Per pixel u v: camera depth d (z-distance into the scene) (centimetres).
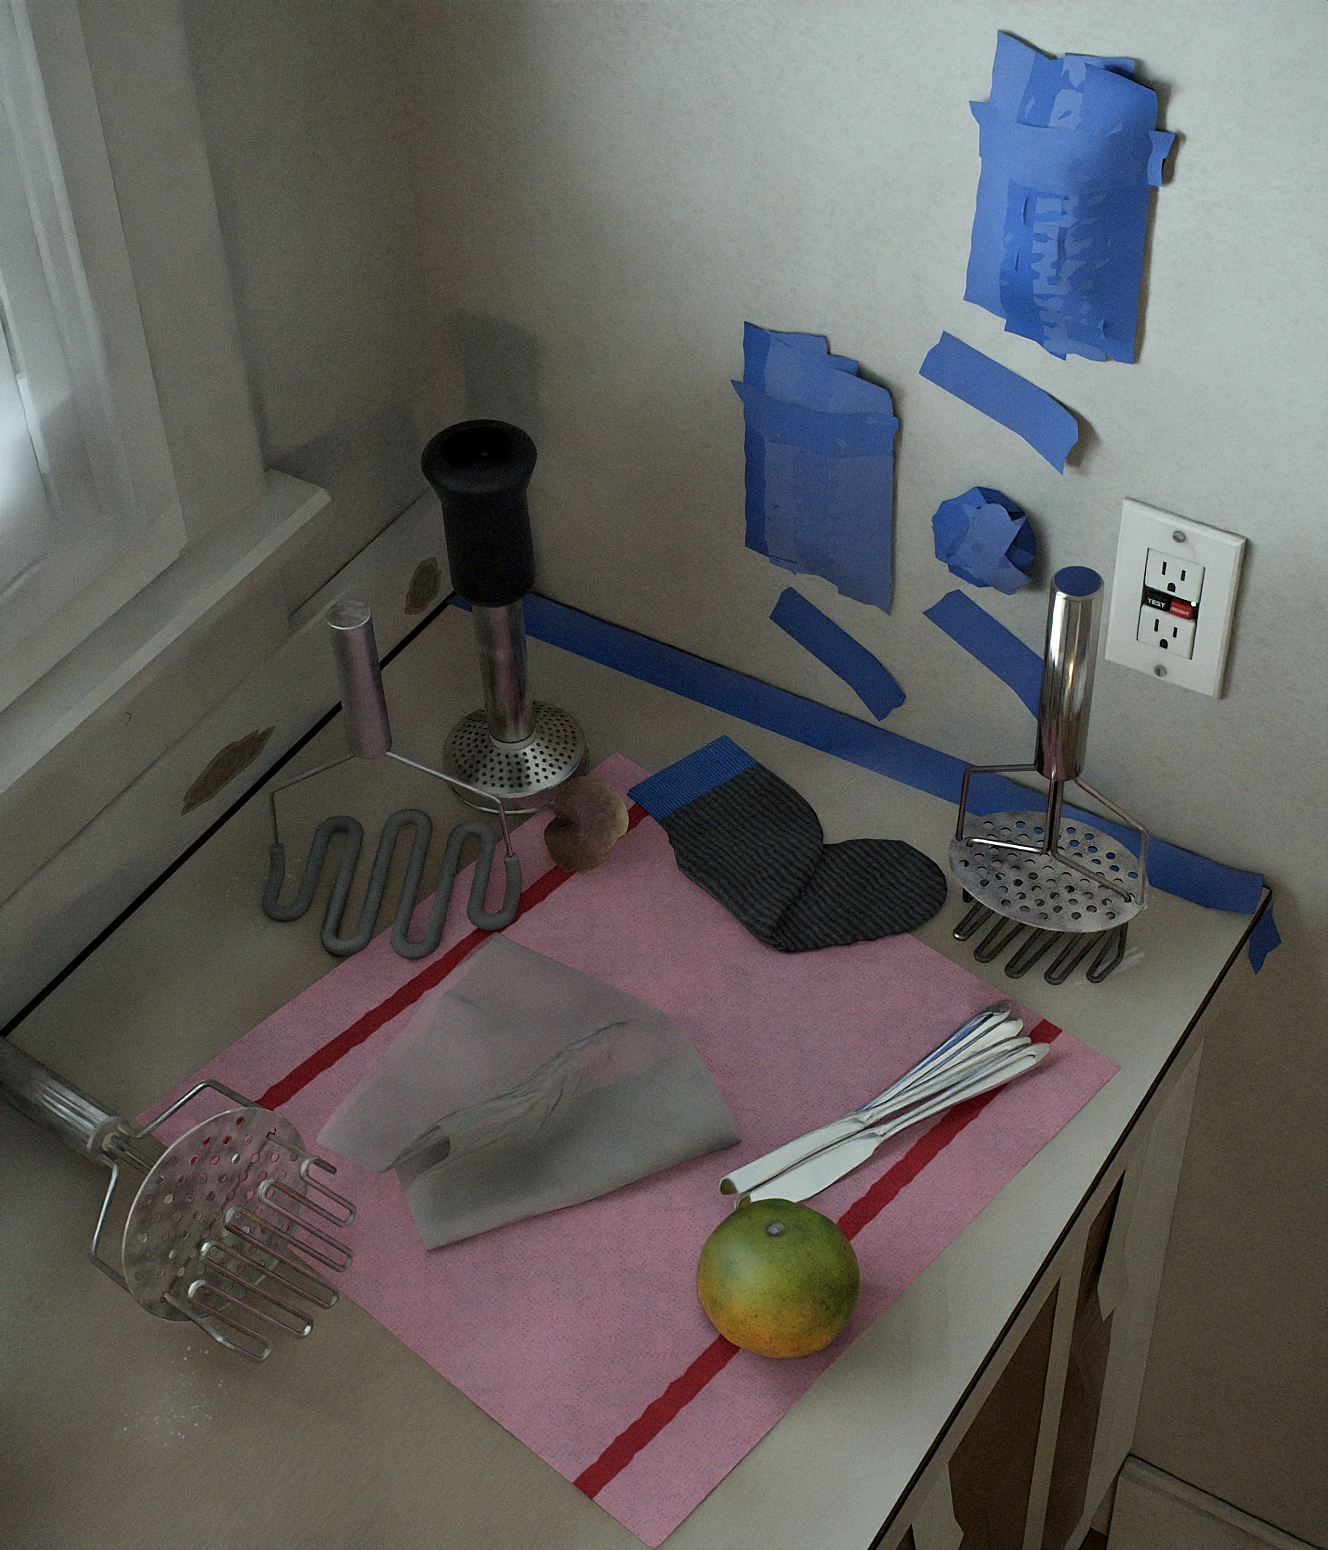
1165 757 147.0
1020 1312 128.7
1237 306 125.1
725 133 136.2
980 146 127.0
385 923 148.3
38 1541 120.5
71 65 121.1
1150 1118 140.1
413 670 164.1
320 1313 129.1
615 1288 129.4
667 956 145.6
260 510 145.7
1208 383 129.0
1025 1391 149.1
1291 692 138.7
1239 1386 181.7
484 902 149.0
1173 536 135.2
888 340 138.9
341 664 136.8
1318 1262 168.0
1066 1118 136.3
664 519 158.0
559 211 146.5
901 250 134.5
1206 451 131.7
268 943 147.4
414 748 158.8
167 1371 126.9
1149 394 131.4
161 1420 124.9
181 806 151.0
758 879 148.0
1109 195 123.4
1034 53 122.1
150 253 131.4
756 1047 140.5
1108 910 140.0
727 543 156.2
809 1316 122.3
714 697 161.2
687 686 162.0
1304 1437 181.2
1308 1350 174.6
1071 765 134.9
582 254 147.6
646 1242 131.4
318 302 147.8
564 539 164.5
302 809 155.3
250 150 137.5
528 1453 123.0
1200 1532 193.5
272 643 153.4
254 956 146.7
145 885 150.7
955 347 136.5
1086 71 120.5
